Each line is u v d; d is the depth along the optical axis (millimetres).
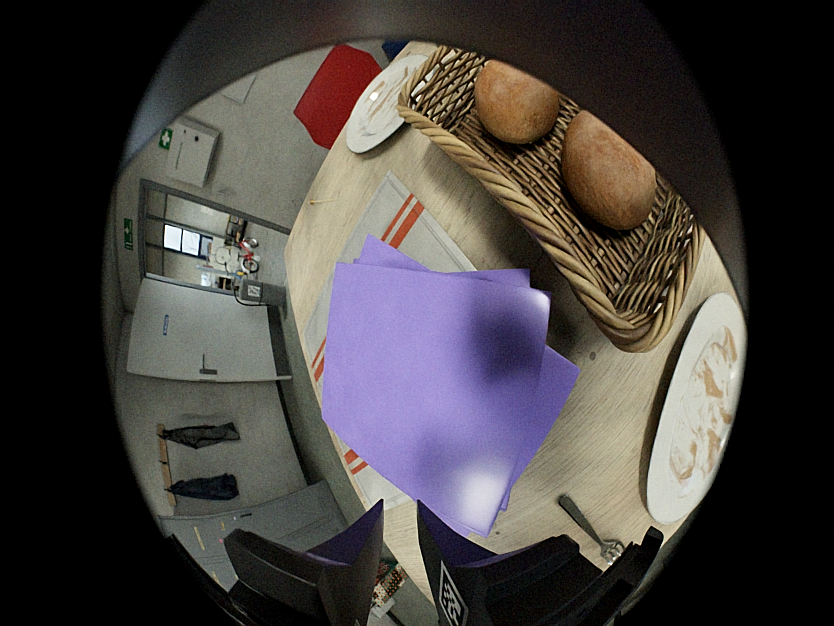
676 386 58
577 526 93
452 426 138
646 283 77
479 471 123
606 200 91
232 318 1539
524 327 121
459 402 138
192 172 661
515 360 121
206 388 1182
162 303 739
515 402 118
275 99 974
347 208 296
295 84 1006
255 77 731
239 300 1721
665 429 58
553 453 125
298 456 1700
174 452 480
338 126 716
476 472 124
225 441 1095
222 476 794
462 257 188
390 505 201
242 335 1567
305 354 327
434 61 139
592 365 119
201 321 1162
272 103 977
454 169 202
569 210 135
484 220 181
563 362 111
